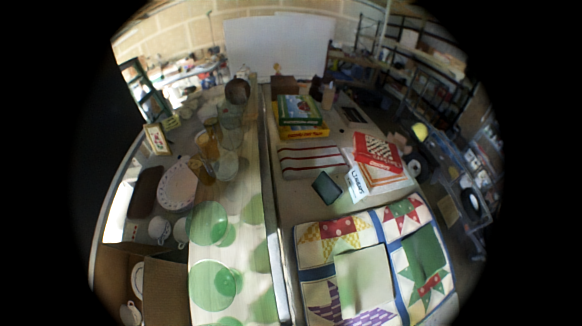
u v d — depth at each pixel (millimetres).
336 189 460
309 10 3098
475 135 1550
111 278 205
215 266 267
